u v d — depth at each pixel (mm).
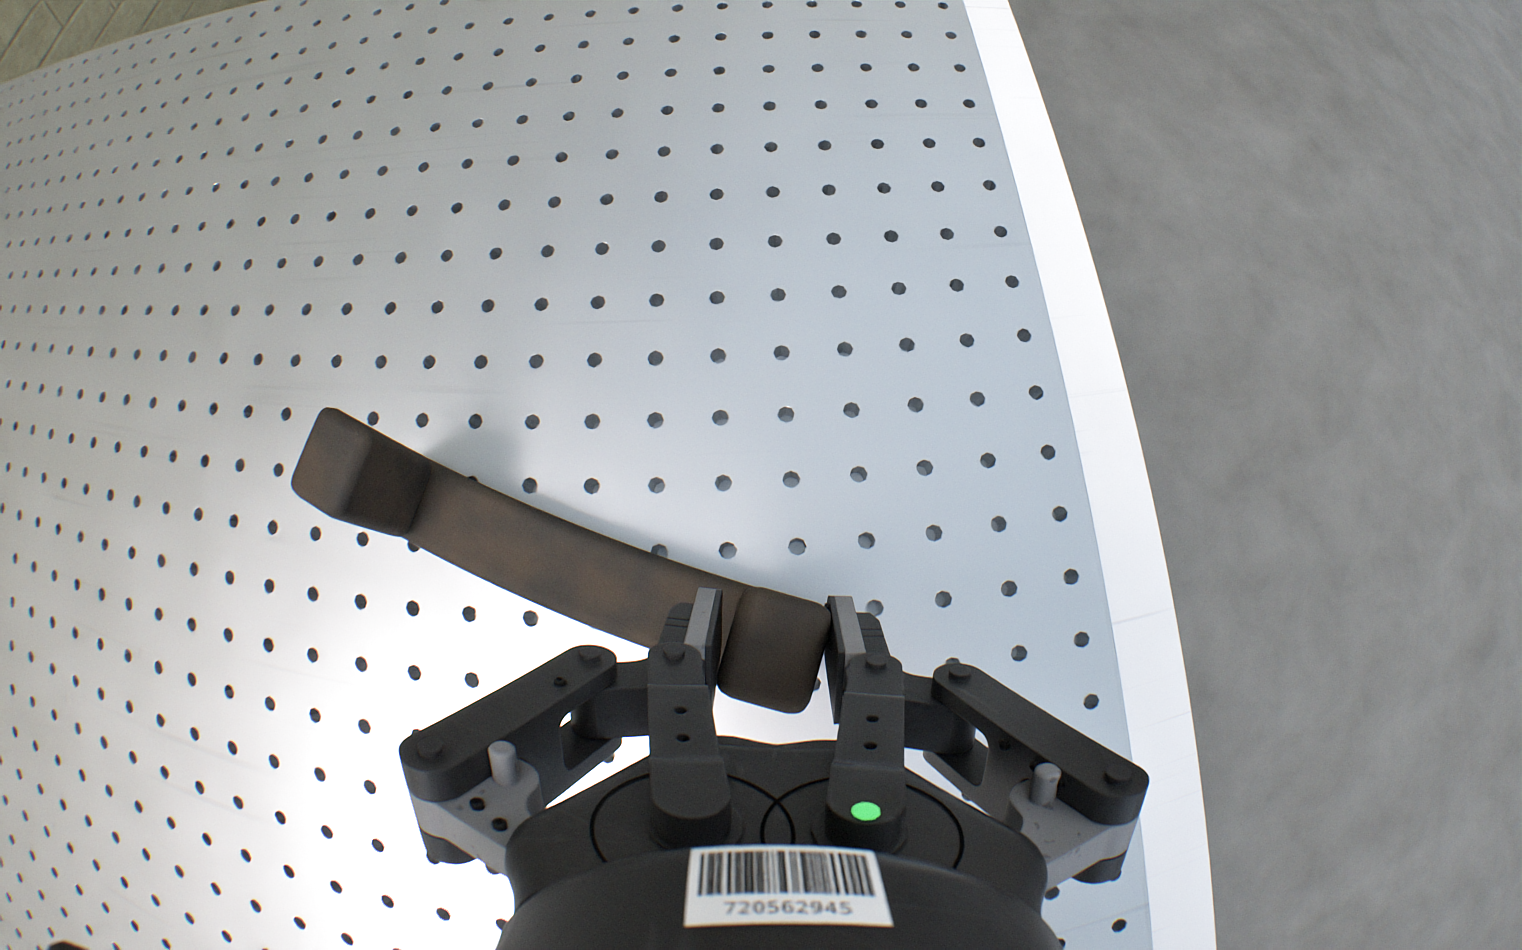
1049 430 264
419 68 321
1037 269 302
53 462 169
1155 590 237
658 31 349
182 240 247
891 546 235
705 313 273
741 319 273
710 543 228
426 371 242
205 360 221
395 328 249
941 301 288
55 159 252
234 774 135
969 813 87
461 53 329
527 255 275
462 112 309
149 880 85
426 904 133
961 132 336
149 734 127
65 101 276
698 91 330
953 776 121
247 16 331
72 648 129
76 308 212
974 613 225
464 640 193
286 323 240
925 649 217
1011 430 263
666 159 308
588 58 335
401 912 128
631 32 347
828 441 253
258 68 310
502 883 147
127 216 246
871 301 284
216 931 87
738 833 77
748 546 229
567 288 270
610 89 325
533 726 96
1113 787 91
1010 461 256
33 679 108
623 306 269
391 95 309
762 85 337
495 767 83
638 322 267
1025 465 256
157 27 784
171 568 171
